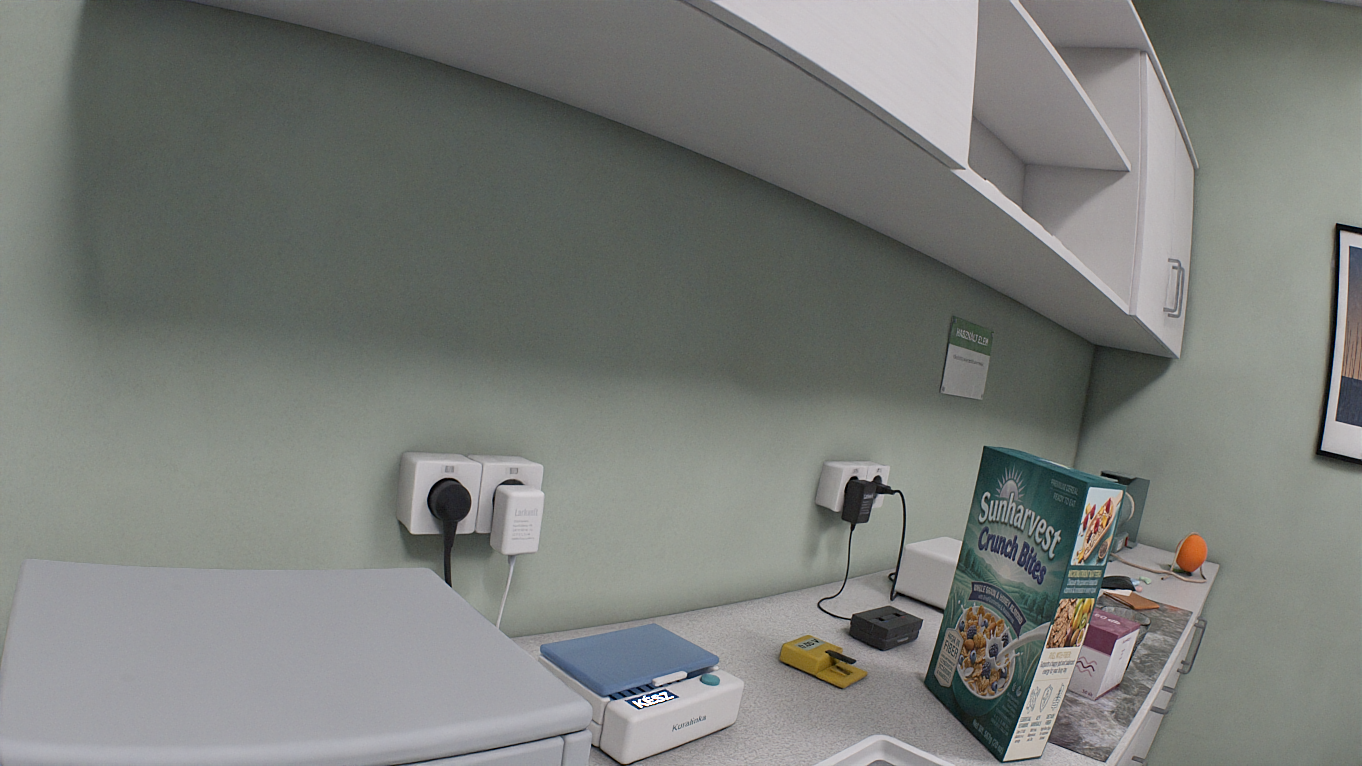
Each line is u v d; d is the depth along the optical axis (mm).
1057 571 624
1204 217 1837
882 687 807
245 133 511
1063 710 756
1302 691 1423
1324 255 1514
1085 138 1228
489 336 718
